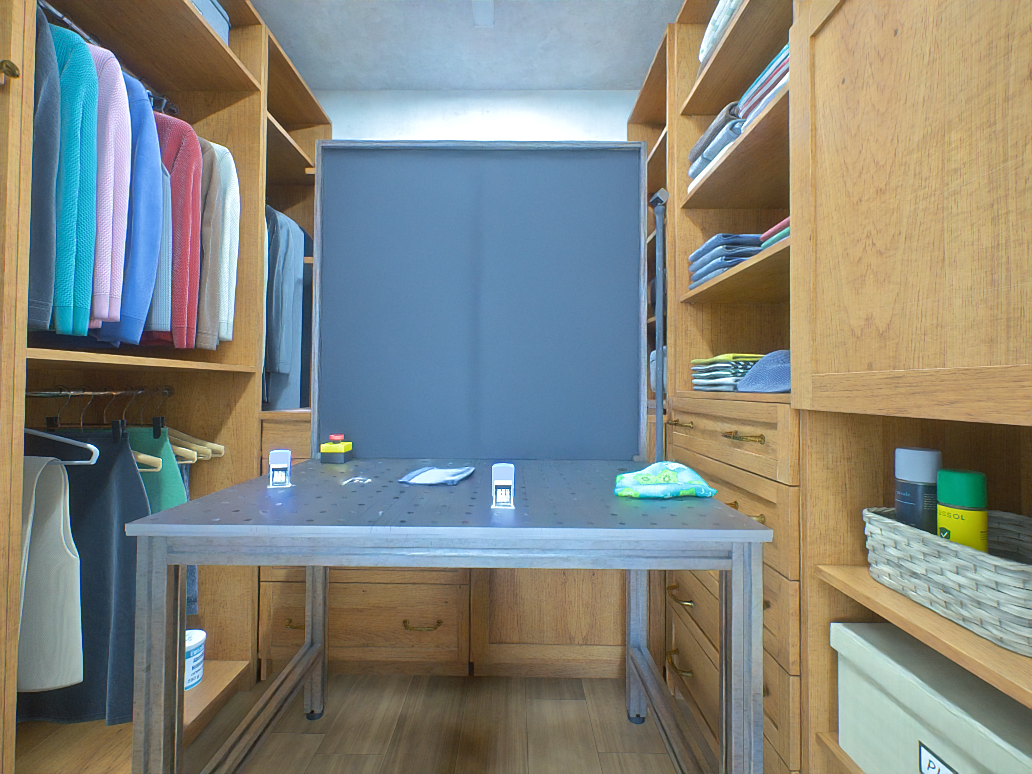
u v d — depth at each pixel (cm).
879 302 64.4
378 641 153.3
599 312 144.1
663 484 93.4
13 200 77.7
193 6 120.5
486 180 145.1
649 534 73.2
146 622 74.6
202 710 126.1
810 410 82.0
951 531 64.2
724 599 77.0
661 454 115.8
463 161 145.3
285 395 191.2
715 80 133.2
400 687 151.4
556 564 74.3
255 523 74.5
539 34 178.1
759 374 111.7
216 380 150.9
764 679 93.1
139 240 110.5
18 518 78.8
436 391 143.9
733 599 74.0
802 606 83.0
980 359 50.4
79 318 96.1
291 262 183.7
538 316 144.1
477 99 211.6
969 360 51.6
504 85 208.3
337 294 144.6
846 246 70.9
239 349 151.0
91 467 113.7
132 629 111.2
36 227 87.2
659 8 165.5
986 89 49.9
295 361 191.9
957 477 63.8
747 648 74.9
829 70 75.1
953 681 63.1
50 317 90.0
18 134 78.4
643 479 104.2
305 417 152.5
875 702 70.0
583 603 152.5
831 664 81.0
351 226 145.0
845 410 69.8
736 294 136.0
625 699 146.4
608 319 144.0
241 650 149.0
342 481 108.1
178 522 74.7
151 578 75.5
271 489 99.1
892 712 67.0
